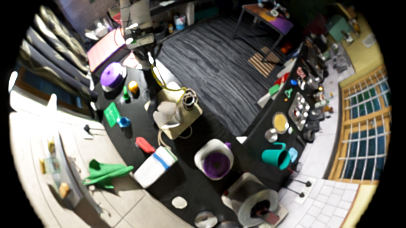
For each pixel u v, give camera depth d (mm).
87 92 517
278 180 659
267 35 2203
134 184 549
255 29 2216
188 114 749
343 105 470
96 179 298
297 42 2169
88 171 298
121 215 267
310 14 1922
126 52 896
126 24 416
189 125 690
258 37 2125
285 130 750
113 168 455
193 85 1697
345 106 456
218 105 1641
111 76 678
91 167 325
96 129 577
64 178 120
